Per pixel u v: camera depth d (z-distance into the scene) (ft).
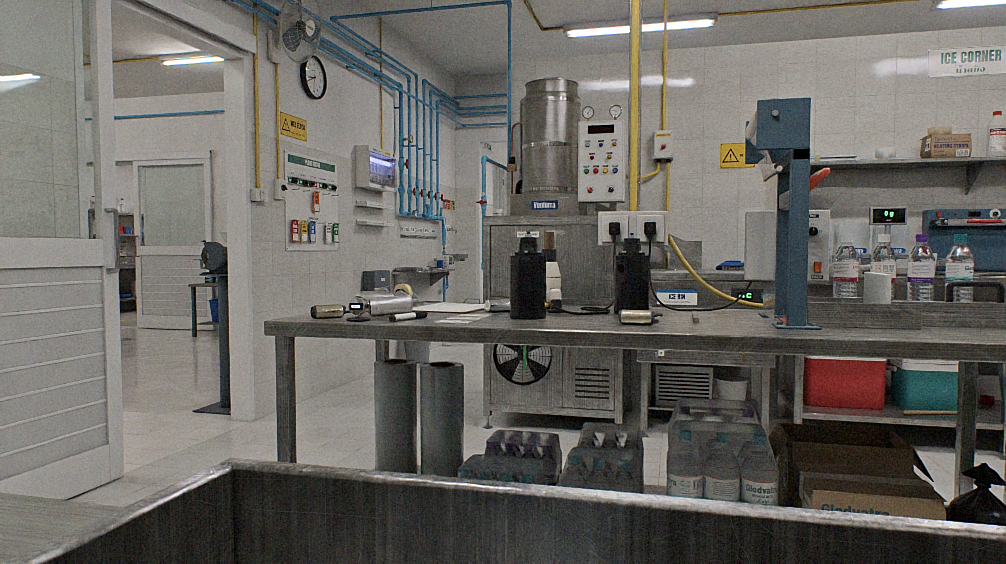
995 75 11.955
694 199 13.330
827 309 5.353
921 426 12.318
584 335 5.120
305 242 14.313
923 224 12.088
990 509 5.001
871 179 12.530
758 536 0.911
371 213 17.448
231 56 12.108
